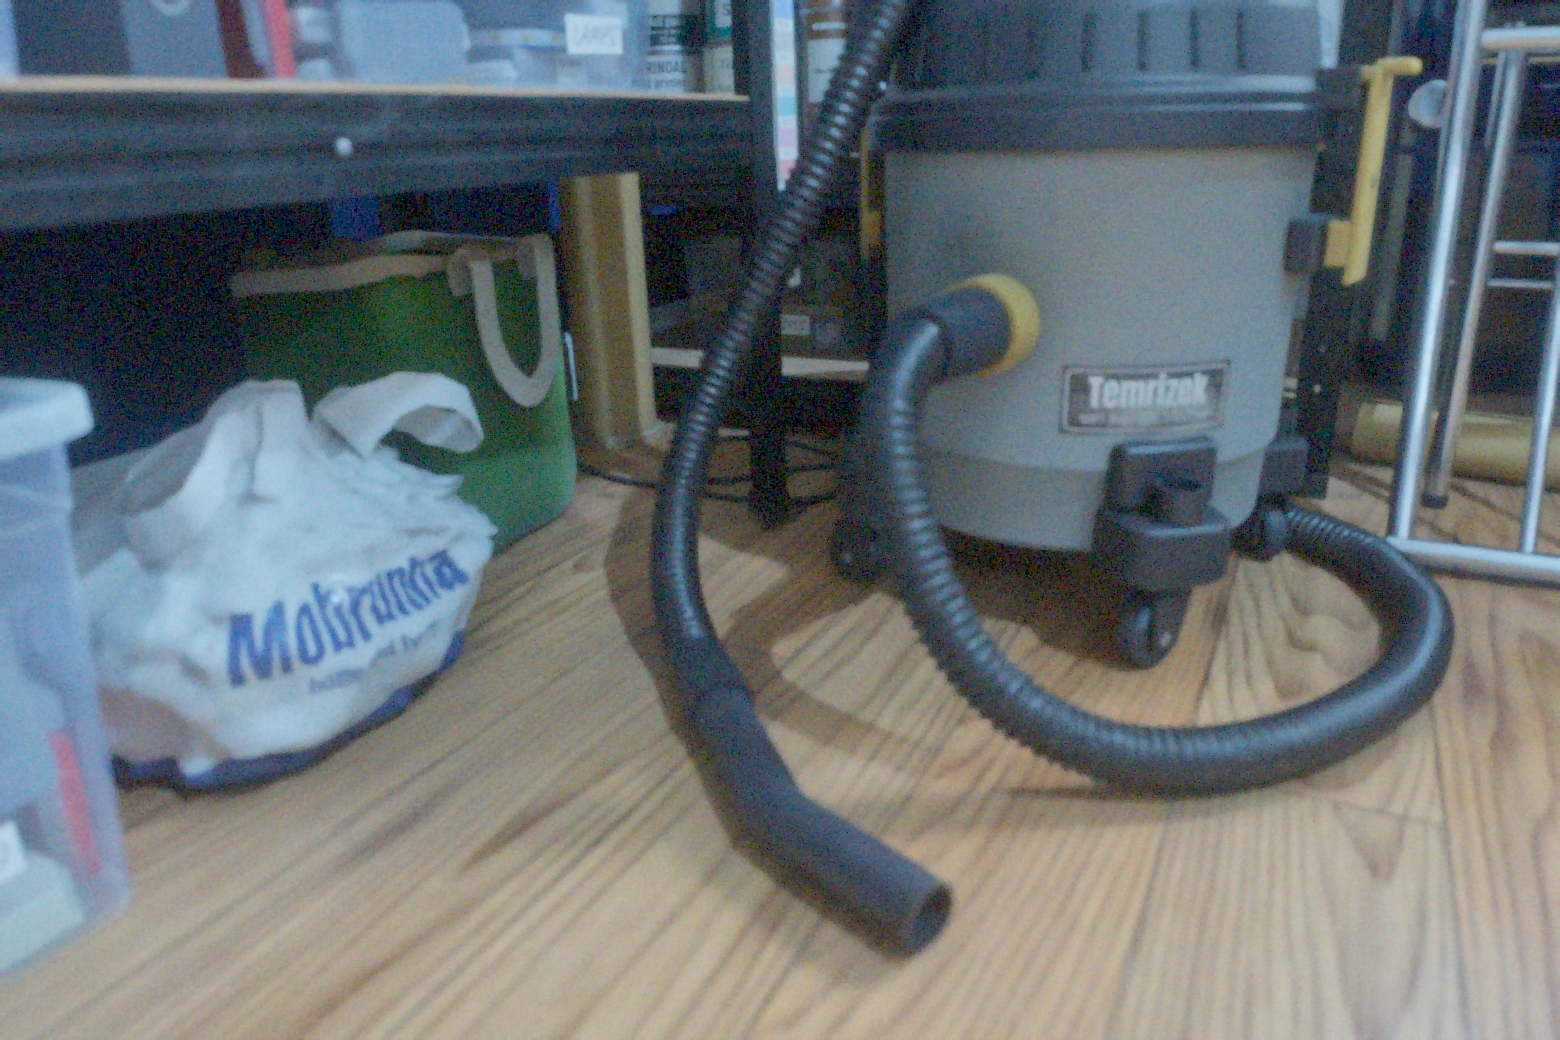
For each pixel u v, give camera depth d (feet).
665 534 2.408
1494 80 4.135
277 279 2.592
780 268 2.315
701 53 4.048
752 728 1.870
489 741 2.067
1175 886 1.599
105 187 1.323
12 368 2.748
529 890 1.644
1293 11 1.983
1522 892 1.544
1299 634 2.378
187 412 3.220
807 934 1.534
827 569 2.839
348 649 1.958
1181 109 1.901
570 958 1.502
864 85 2.158
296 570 1.968
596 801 1.866
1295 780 1.846
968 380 2.279
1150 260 2.044
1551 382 2.571
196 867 1.715
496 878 1.674
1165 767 1.759
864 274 3.090
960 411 2.320
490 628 2.558
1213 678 2.204
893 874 1.488
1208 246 2.046
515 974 1.474
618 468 3.790
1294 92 1.959
